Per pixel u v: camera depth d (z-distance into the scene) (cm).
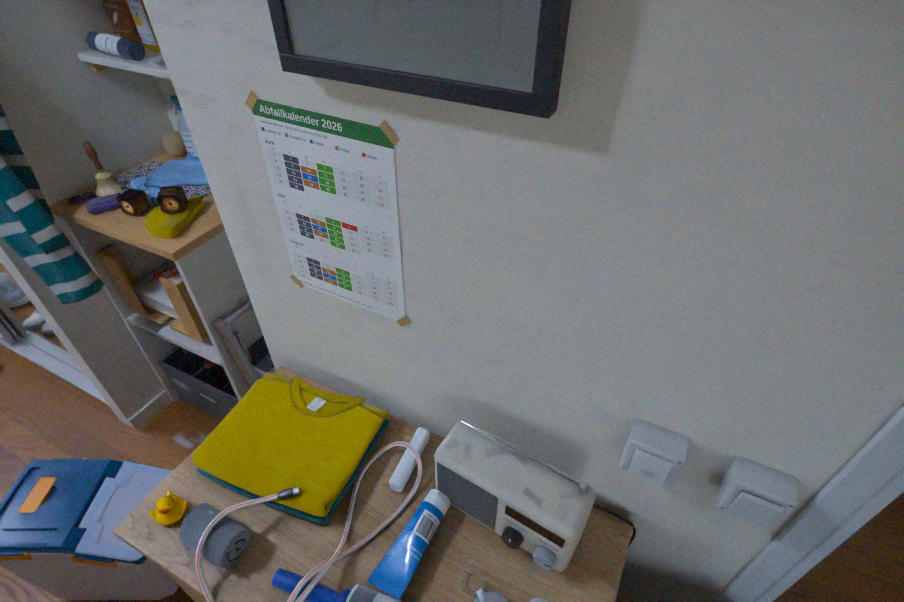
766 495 56.3
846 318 44.2
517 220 54.1
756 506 57.1
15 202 126.9
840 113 35.8
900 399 46.4
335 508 75.9
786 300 45.8
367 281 72.3
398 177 58.2
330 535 73.5
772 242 43.3
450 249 61.2
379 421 84.0
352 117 56.0
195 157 163.8
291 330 91.4
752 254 44.7
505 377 71.1
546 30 38.9
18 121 133.5
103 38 135.3
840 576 155.1
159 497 77.9
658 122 41.7
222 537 67.8
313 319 85.6
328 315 82.7
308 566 70.2
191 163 165.3
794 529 61.1
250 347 164.1
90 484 134.9
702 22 36.3
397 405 90.0
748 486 56.8
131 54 132.9
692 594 82.5
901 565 157.6
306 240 73.1
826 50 34.1
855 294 42.7
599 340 58.9
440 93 46.3
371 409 86.4
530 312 61.3
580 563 70.6
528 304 60.7
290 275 80.8
